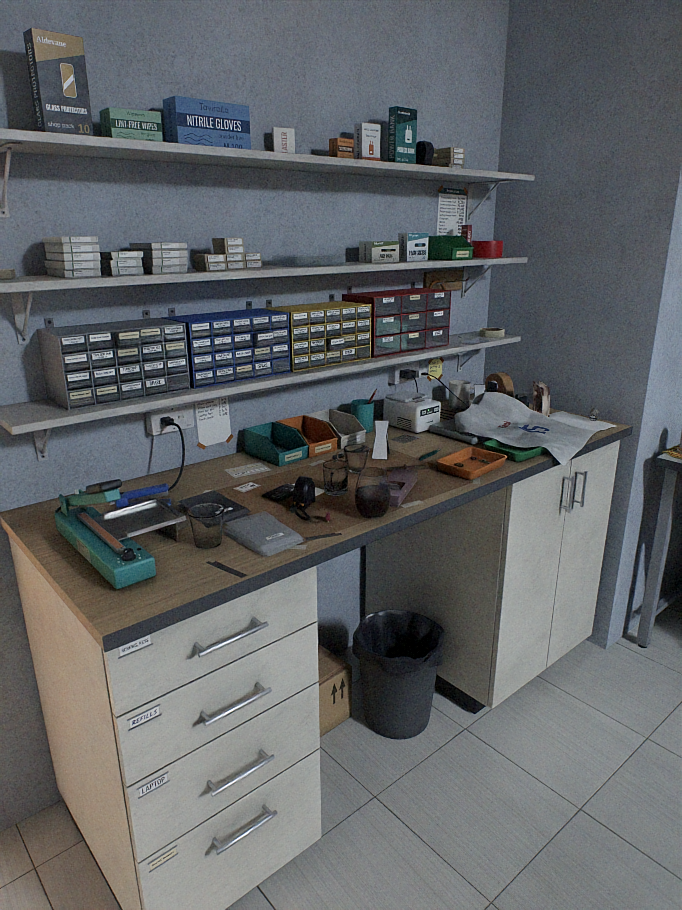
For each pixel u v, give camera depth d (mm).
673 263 2008
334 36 1771
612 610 2386
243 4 1583
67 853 1647
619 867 1602
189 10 1503
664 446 2323
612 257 2100
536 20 2120
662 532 2285
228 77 1604
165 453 1750
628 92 1952
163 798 1238
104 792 1316
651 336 2059
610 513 2304
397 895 1539
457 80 2112
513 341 2338
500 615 1926
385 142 1980
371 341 1957
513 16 2178
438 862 1619
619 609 2429
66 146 1261
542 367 2388
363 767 1911
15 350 1440
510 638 2000
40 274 1435
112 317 1564
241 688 1301
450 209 2239
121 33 1420
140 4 1431
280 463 1780
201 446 1818
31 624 1526
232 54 1596
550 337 2336
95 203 1474
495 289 2471
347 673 2040
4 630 1580
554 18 2074
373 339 1948
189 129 1465
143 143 1317
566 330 2281
